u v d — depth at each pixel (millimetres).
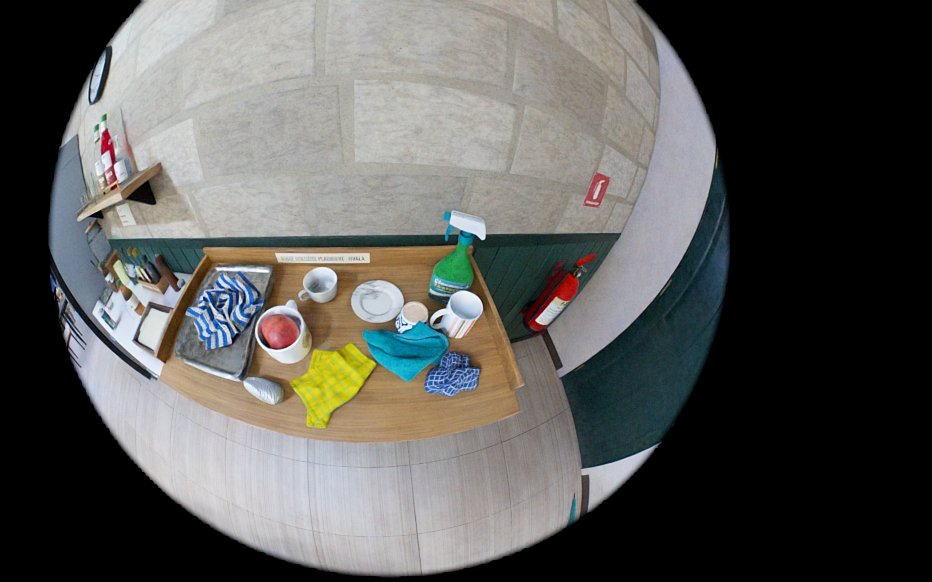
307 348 420
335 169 495
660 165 363
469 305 494
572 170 511
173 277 564
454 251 474
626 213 645
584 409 666
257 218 557
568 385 928
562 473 364
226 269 568
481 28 284
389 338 448
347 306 545
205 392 277
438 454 772
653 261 467
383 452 795
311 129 427
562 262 787
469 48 321
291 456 686
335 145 457
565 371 1012
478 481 562
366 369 399
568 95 361
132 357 502
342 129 436
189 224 535
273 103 374
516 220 626
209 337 376
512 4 221
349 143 458
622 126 376
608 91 311
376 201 558
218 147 409
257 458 599
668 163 298
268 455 645
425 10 265
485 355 433
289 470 597
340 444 818
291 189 515
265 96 359
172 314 375
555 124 422
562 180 535
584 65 284
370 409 337
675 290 274
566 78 329
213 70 277
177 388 246
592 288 943
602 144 440
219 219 541
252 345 403
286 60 314
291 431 272
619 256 735
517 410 306
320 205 552
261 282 549
